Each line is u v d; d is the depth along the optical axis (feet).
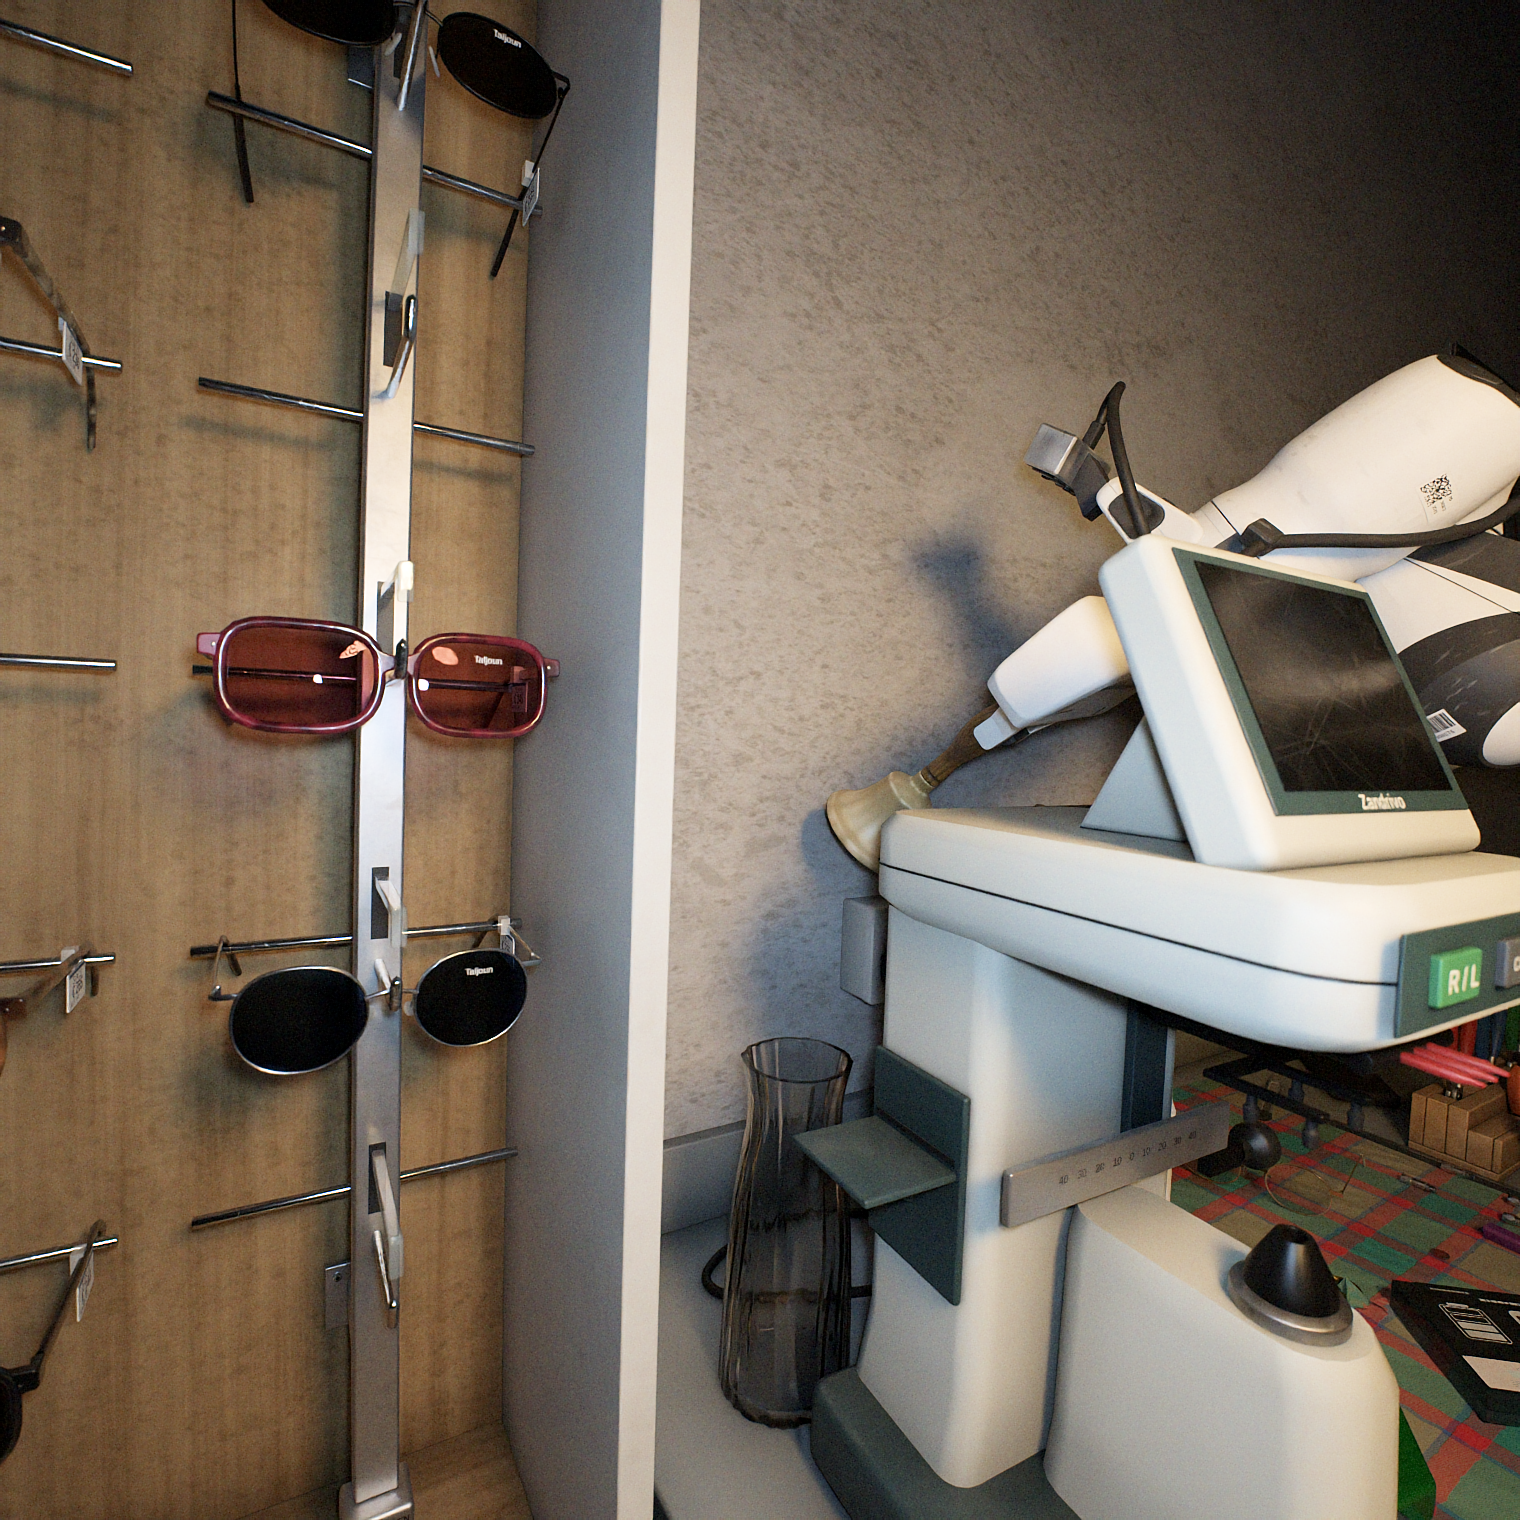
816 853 2.289
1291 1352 0.923
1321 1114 0.918
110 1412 1.383
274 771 1.477
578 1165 1.299
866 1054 2.422
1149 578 0.914
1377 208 3.900
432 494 1.596
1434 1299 1.747
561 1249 1.375
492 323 1.639
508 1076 1.712
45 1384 1.334
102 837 1.348
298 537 1.479
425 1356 1.664
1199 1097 2.932
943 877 1.181
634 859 1.106
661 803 1.121
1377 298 3.932
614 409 1.196
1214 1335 0.994
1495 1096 2.561
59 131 1.269
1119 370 2.895
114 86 1.302
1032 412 2.667
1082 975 1.001
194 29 1.353
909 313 2.374
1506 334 4.863
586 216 1.330
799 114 2.145
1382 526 1.300
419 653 1.114
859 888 2.377
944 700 2.518
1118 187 2.850
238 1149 1.472
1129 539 1.537
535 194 1.388
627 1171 1.121
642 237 1.110
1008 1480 1.197
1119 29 2.820
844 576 2.295
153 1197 1.406
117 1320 1.384
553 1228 1.417
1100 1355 1.138
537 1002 1.519
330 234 1.479
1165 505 1.495
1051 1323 1.247
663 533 1.103
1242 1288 0.998
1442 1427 1.484
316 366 1.479
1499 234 4.752
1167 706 0.891
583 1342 1.271
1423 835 0.945
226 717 1.434
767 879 2.207
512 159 1.642
